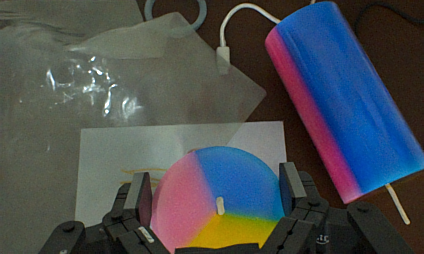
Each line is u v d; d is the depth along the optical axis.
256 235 0.229
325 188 0.389
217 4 0.452
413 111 0.412
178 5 0.452
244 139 0.404
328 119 0.347
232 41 0.438
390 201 0.385
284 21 0.372
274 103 0.416
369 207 0.183
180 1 0.454
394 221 0.380
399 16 0.445
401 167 0.323
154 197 0.237
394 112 0.343
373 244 0.164
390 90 0.419
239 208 0.233
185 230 0.230
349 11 0.447
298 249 0.156
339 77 0.347
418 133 0.405
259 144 0.403
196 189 0.237
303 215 0.183
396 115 0.342
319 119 0.353
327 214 0.188
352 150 0.335
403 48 0.433
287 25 0.370
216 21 0.446
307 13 0.366
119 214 0.190
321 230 0.188
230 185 0.238
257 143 0.403
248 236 0.229
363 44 0.435
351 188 0.338
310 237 0.168
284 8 0.449
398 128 0.336
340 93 0.344
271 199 0.235
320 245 0.191
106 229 0.186
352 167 0.335
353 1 0.451
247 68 0.428
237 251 0.167
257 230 0.230
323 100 0.349
